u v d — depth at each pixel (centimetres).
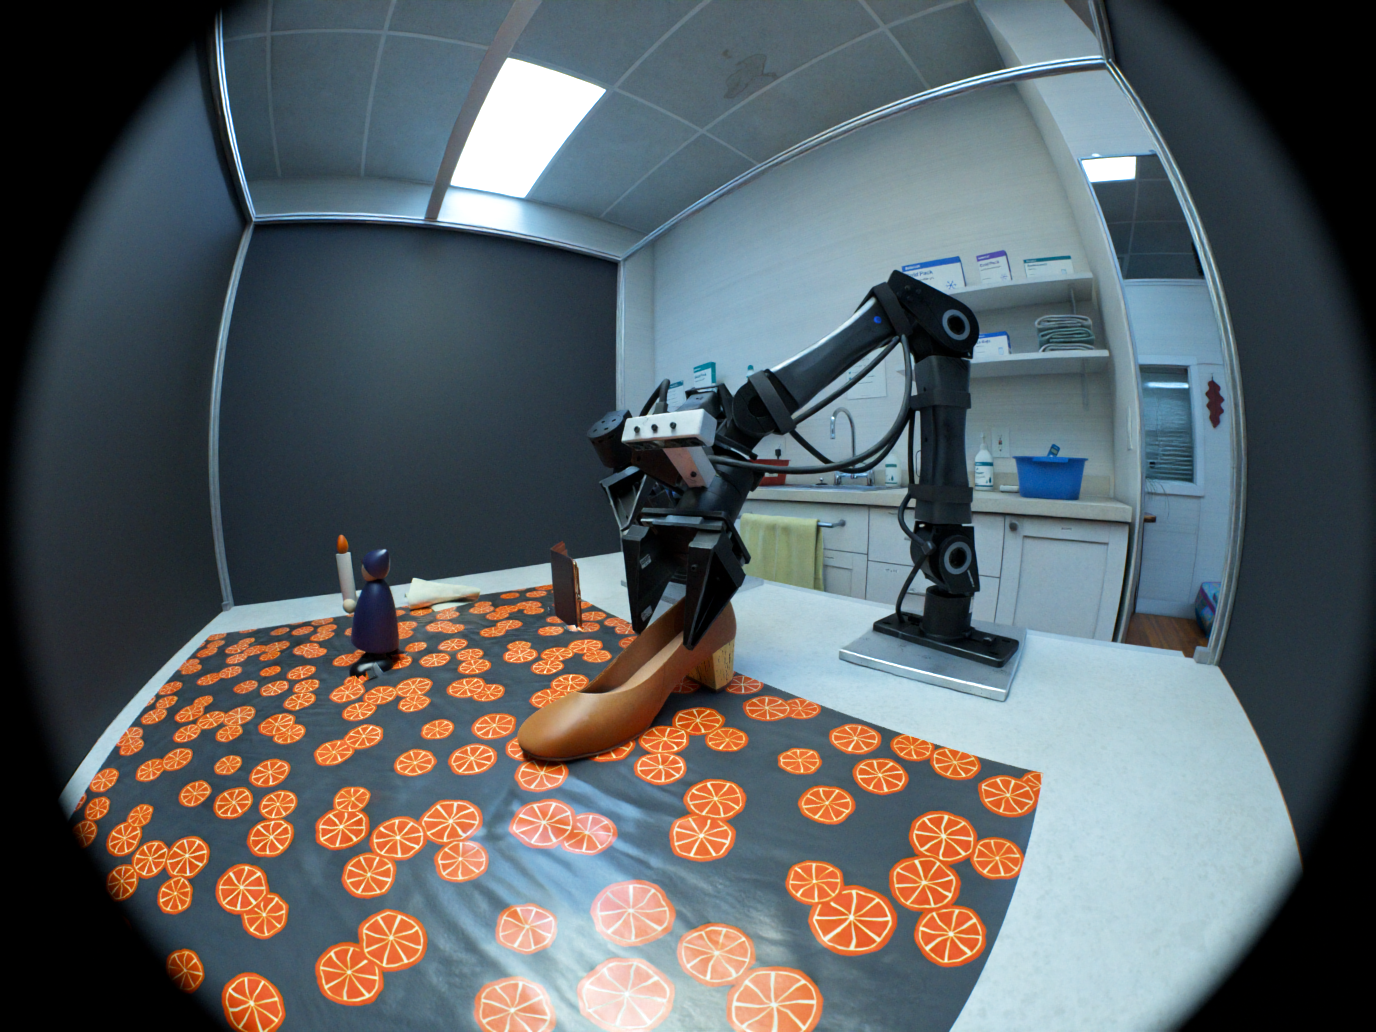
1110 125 41.4
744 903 16.0
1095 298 98.2
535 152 176.0
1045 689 31.9
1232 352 18.1
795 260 205.8
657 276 301.6
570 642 54.0
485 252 85.0
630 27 93.7
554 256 98.0
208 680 25.3
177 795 9.1
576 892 16.4
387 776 22.8
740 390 42.3
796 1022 8.4
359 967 7.2
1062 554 85.9
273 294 50.9
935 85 110.3
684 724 35.0
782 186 201.8
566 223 248.6
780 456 231.5
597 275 107.7
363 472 73.2
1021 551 95.0
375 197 156.2
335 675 36.4
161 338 22.0
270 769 18.0
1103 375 103.3
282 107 59.6
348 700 32.0
